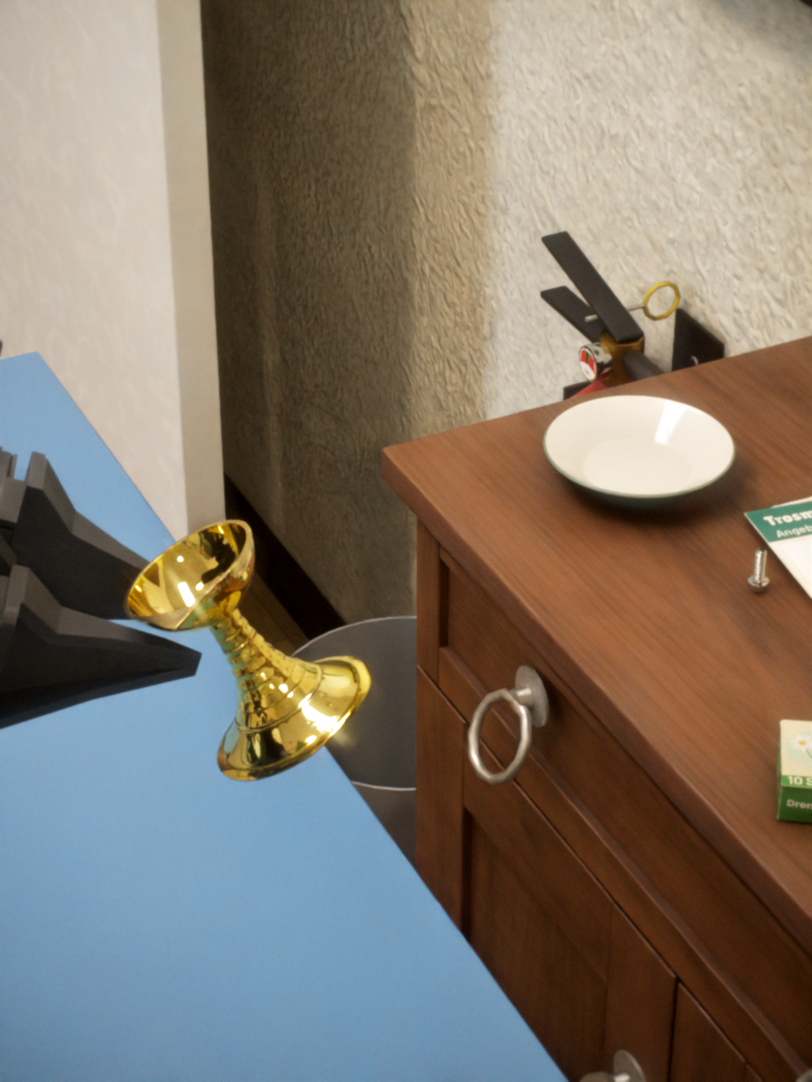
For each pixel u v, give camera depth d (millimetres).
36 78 2036
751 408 1493
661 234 1783
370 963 1234
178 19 1857
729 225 1695
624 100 1783
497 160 1995
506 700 1438
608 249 1862
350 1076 1171
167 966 1232
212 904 1269
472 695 1466
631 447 1442
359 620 2559
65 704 906
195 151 1924
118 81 1925
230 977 1226
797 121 1587
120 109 1938
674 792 1219
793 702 1256
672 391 1510
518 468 1438
